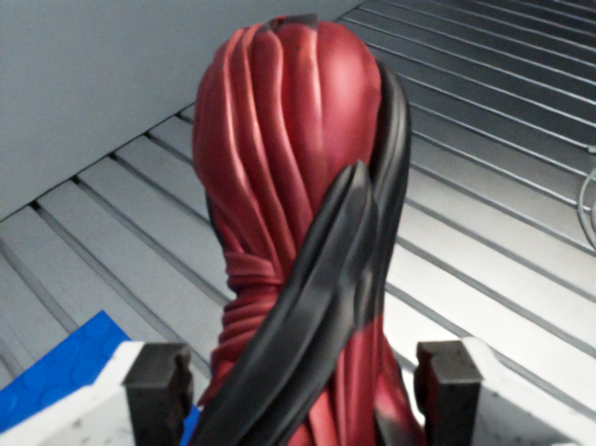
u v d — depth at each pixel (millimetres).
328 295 91
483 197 463
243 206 100
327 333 88
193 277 418
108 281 417
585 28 716
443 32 713
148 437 85
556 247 414
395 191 102
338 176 97
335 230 92
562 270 397
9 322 376
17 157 440
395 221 105
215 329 368
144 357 89
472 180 479
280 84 100
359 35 713
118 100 502
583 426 69
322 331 89
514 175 483
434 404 85
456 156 506
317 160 97
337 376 85
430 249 417
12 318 379
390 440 82
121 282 403
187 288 396
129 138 539
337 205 95
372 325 91
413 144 522
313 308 89
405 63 649
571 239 422
